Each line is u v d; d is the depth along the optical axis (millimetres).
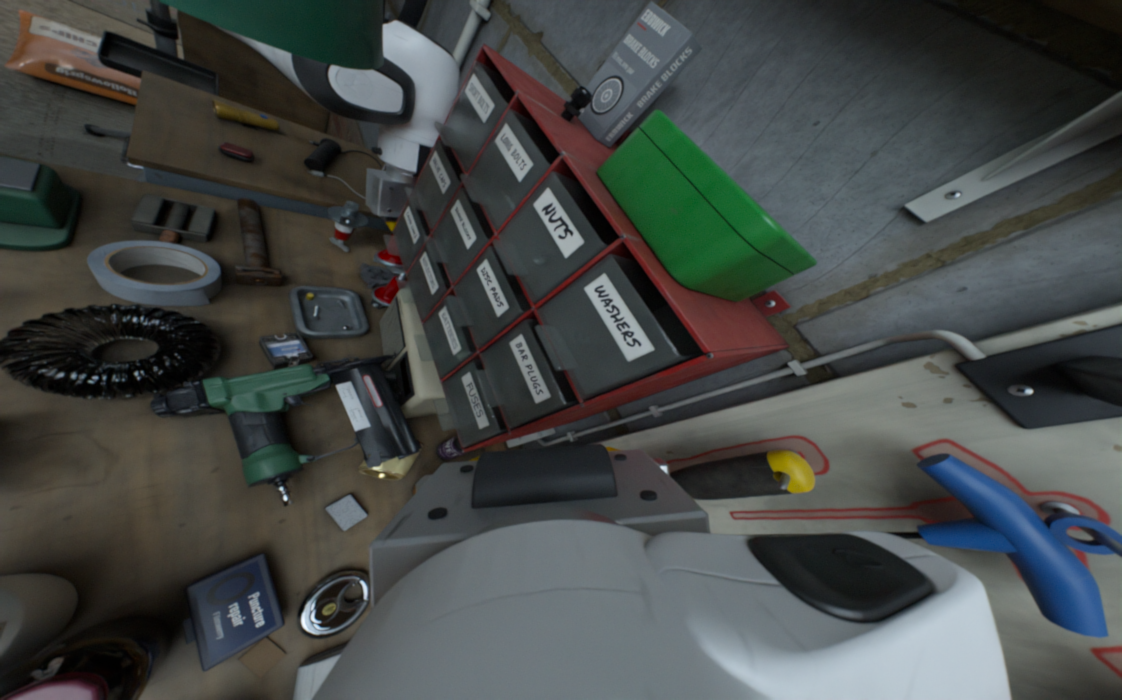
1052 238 187
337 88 343
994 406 178
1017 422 171
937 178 217
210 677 301
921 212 218
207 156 592
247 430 382
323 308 572
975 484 159
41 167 401
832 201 255
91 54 1423
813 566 67
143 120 563
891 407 206
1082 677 161
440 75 387
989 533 157
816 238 263
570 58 447
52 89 1346
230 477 386
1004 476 176
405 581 66
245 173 617
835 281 255
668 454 315
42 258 406
